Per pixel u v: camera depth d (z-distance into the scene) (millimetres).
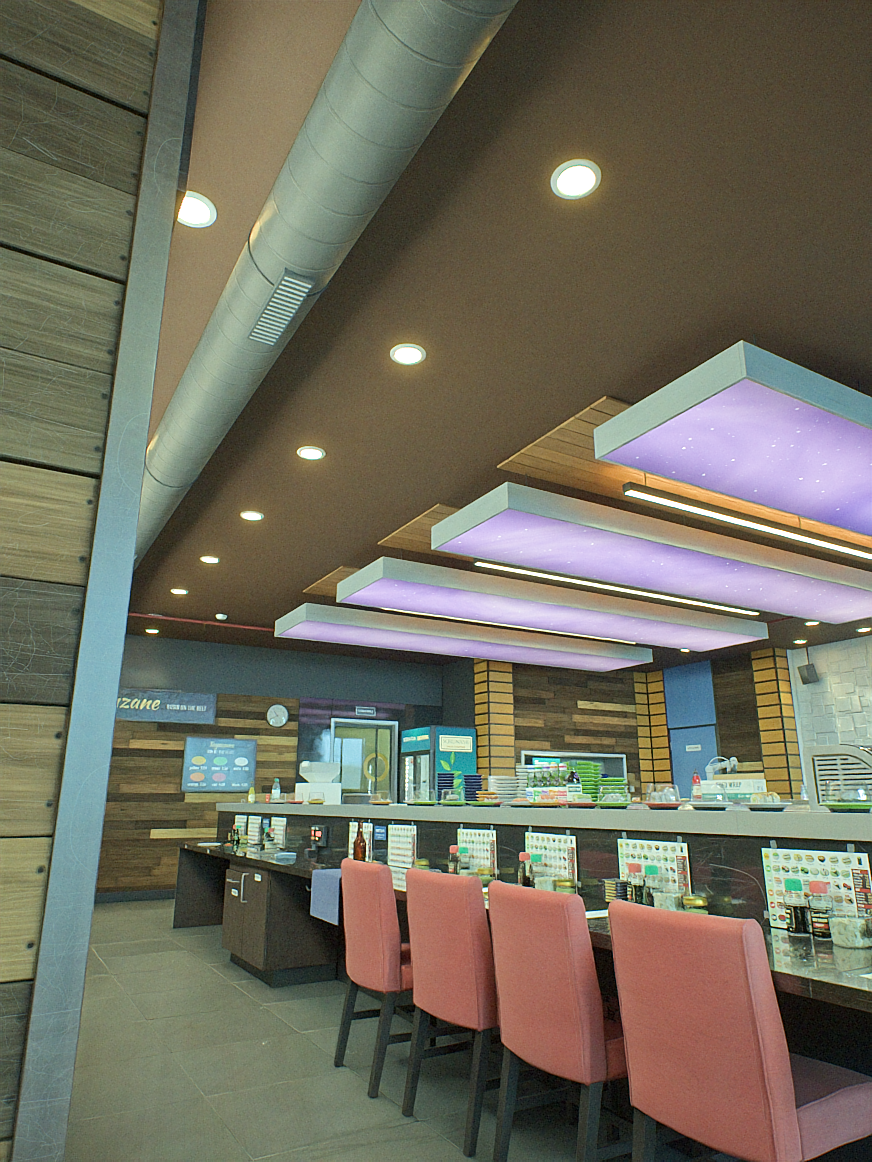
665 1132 2112
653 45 1989
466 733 10018
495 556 5220
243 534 5660
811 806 2884
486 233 2650
